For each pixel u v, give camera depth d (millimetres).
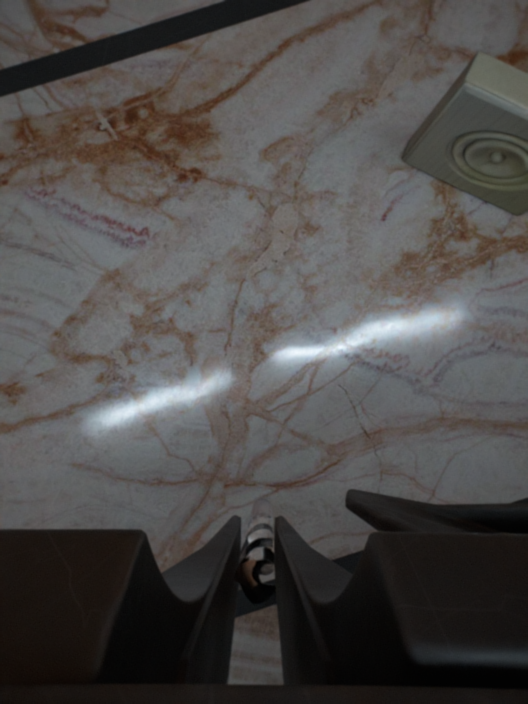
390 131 385
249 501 387
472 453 390
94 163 380
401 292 387
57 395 382
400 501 144
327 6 382
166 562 386
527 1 386
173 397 384
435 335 388
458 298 388
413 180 386
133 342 383
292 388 386
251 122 382
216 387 385
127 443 384
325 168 384
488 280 389
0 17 377
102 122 380
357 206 385
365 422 388
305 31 382
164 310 383
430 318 388
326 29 383
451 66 385
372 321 387
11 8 377
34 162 379
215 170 382
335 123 384
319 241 385
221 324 384
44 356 381
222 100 381
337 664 53
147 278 382
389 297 387
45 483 383
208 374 385
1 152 378
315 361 386
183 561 94
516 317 390
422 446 389
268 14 381
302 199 384
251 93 382
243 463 386
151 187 381
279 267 385
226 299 384
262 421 386
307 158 384
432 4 384
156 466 385
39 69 378
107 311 382
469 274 388
